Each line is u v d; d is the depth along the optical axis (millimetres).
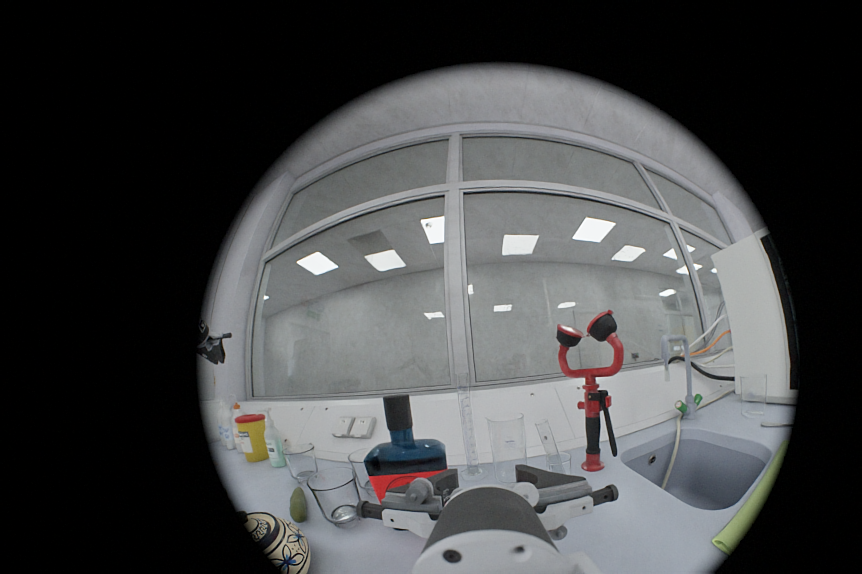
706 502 295
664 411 563
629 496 254
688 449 419
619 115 640
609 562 139
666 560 104
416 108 639
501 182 861
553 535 92
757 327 326
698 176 928
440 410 632
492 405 645
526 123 910
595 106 622
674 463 440
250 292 700
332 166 802
